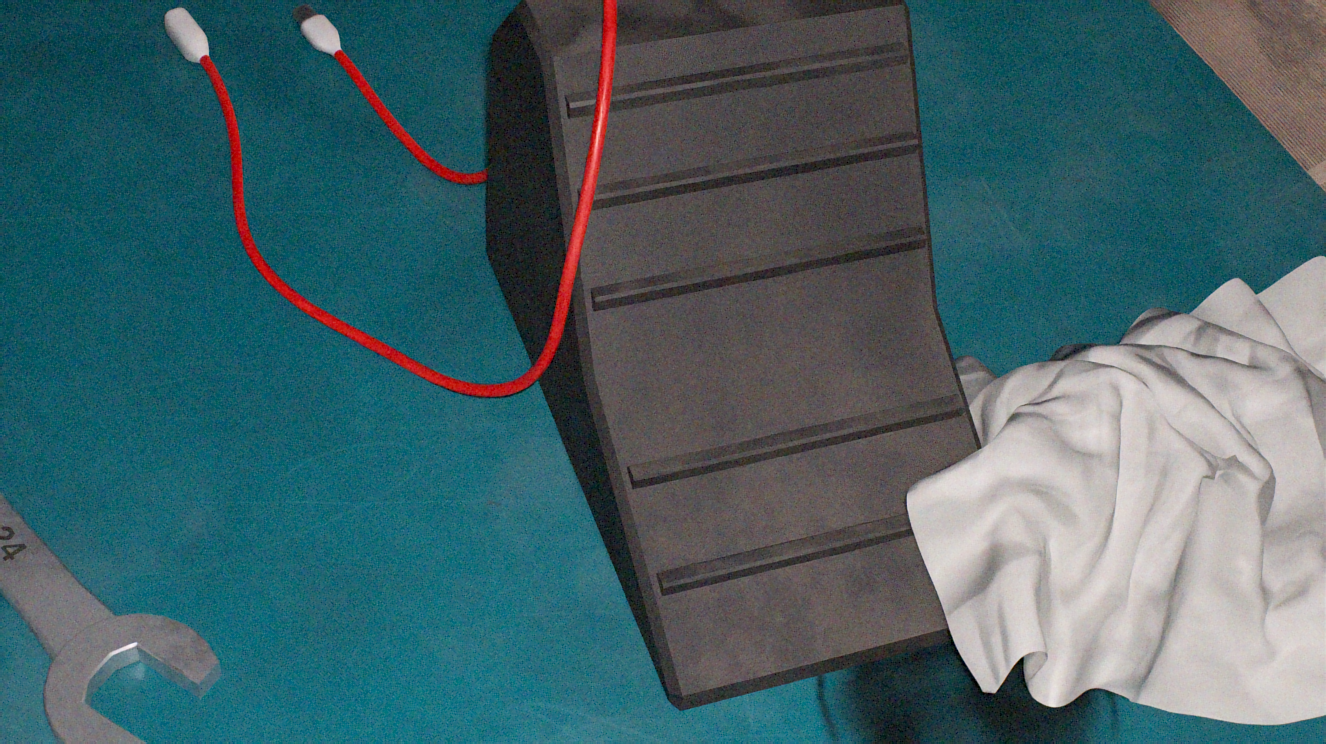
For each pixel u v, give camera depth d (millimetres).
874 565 606
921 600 606
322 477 635
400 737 573
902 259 629
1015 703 598
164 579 603
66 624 579
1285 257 744
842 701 594
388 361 671
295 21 790
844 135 614
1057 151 773
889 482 615
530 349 668
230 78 763
